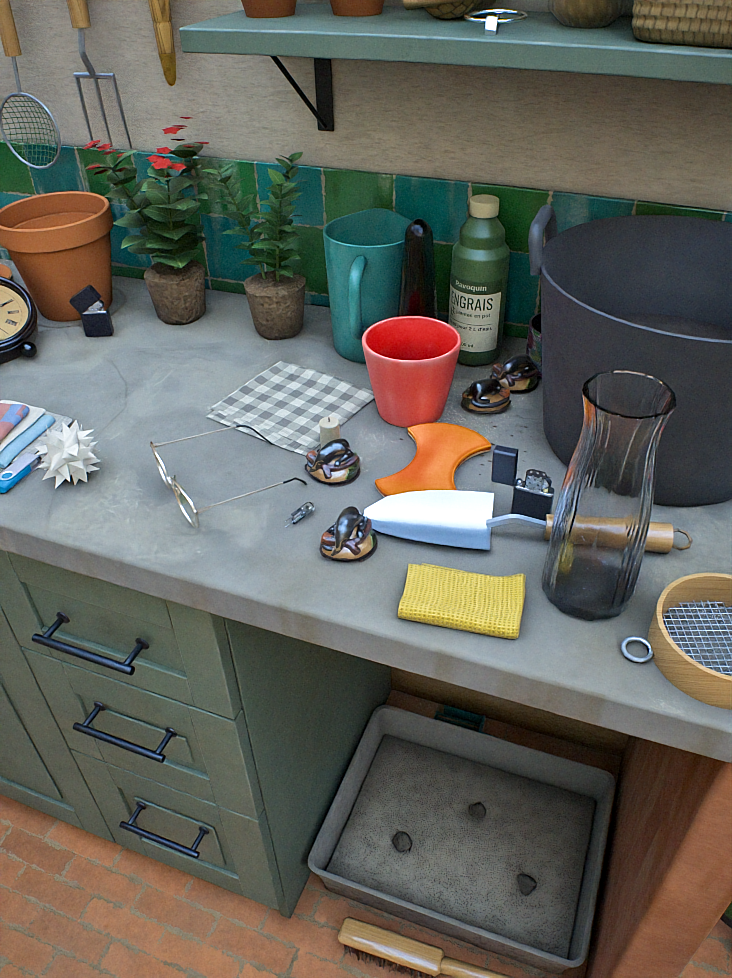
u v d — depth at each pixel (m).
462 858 1.329
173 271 1.056
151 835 1.120
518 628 0.637
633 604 0.671
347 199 1.017
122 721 1.010
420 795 1.424
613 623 0.655
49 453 0.784
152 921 1.295
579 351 0.711
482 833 1.364
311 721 1.169
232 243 1.122
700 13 0.621
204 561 0.722
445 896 1.279
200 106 1.020
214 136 1.039
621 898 1.028
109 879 1.352
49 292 1.075
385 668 1.564
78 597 0.851
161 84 1.020
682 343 0.634
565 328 0.716
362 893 1.261
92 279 1.087
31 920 1.295
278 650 0.974
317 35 0.722
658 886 0.785
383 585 0.694
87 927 1.287
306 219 1.056
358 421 0.898
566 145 0.888
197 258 1.160
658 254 0.872
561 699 0.620
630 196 0.896
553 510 0.770
